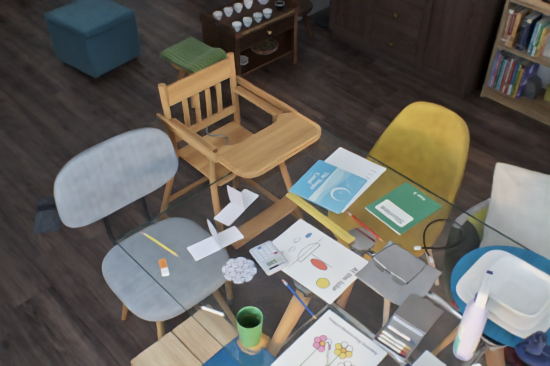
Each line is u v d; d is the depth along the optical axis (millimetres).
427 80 4092
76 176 2128
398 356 1638
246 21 3793
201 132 3653
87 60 3942
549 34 3535
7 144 3544
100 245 2959
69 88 3994
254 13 3877
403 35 4023
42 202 3171
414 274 1866
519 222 2082
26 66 4190
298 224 2023
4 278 2802
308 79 4112
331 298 1794
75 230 3033
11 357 2496
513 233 2087
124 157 2239
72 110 3808
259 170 2187
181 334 2051
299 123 2421
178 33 4575
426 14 3815
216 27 3816
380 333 1692
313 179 2180
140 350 2522
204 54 3735
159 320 2122
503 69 3787
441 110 2400
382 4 4033
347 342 1682
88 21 3875
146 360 1976
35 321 2627
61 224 3063
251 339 1634
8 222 3071
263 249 1923
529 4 3449
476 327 1544
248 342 1646
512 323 1699
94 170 2173
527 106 3759
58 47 4090
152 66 4216
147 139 2271
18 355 2503
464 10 3616
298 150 2298
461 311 1762
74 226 2199
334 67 4231
